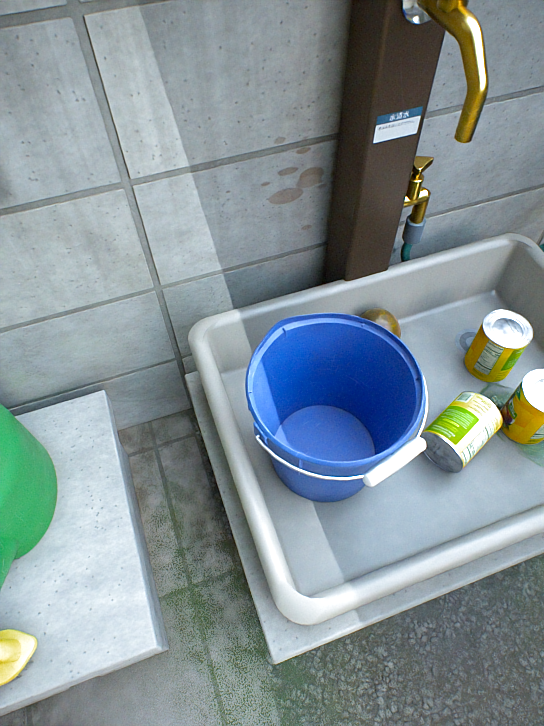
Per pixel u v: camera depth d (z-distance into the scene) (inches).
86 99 22.34
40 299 30.18
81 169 24.76
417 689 34.01
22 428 29.83
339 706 33.52
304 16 22.71
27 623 28.10
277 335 27.11
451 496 30.11
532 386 29.53
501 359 32.10
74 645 27.48
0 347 32.09
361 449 31.65
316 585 27.51
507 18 26.17
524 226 41.13
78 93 22.04
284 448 23.10
